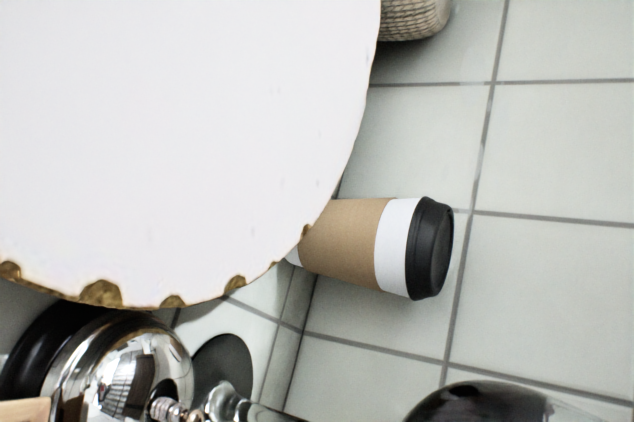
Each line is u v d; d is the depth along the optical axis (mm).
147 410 202
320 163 332
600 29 405
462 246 385
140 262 204
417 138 433
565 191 370
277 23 274
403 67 465
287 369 395
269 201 283
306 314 415
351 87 363
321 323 406
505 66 425
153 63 201
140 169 200
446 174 411
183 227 224
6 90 152
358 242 329
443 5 418
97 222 184
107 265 190
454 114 427
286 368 394
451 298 374
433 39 463
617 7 406
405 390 363
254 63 259
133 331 210
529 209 375
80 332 206
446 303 374
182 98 217
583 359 328
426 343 369
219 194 244
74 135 173
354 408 372
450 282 379
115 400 194
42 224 166
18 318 201
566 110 392
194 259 232
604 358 324
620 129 371
